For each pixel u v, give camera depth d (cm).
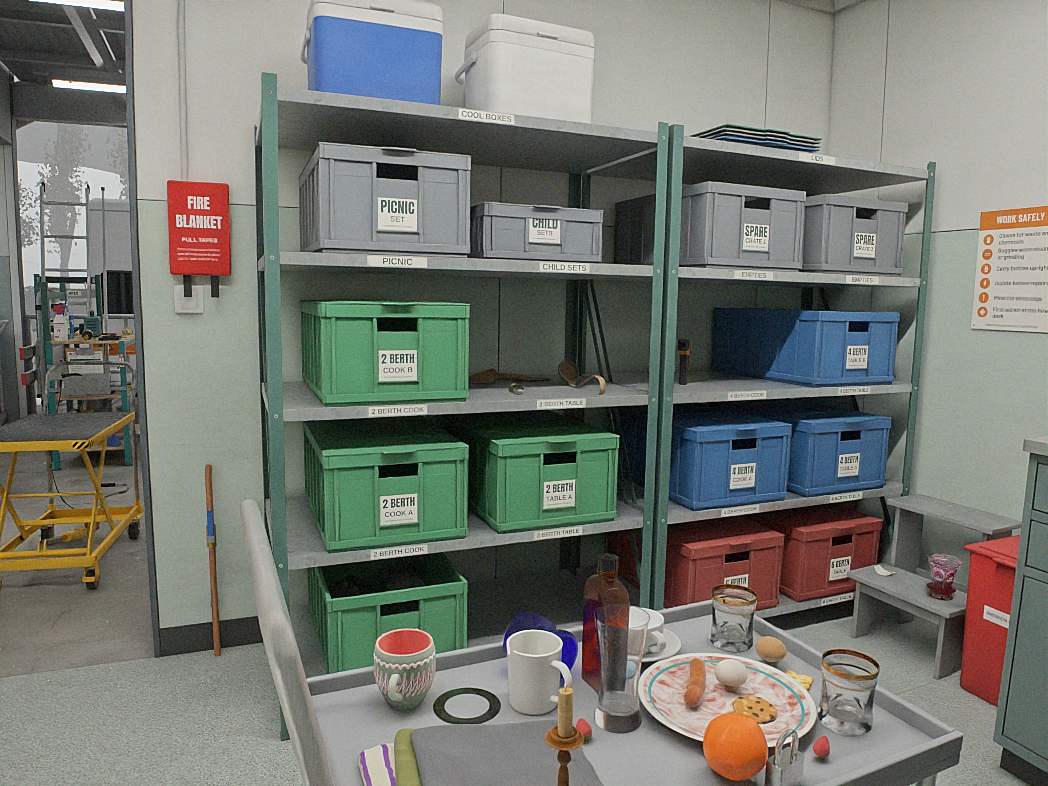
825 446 256.7
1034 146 233.2
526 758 89.0
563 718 73.8
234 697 213.4
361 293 247.3
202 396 231.7
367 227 185.5
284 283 237.2
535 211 218.0
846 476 261.9
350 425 231.0
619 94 275.3
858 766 90.9
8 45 496.0
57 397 474.5
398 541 198.7
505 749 90.0
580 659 118.4
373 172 183.7
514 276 250.8
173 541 233.7
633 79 276.8
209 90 221.1
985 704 214.8
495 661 117.2
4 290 572.9
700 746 95.2
